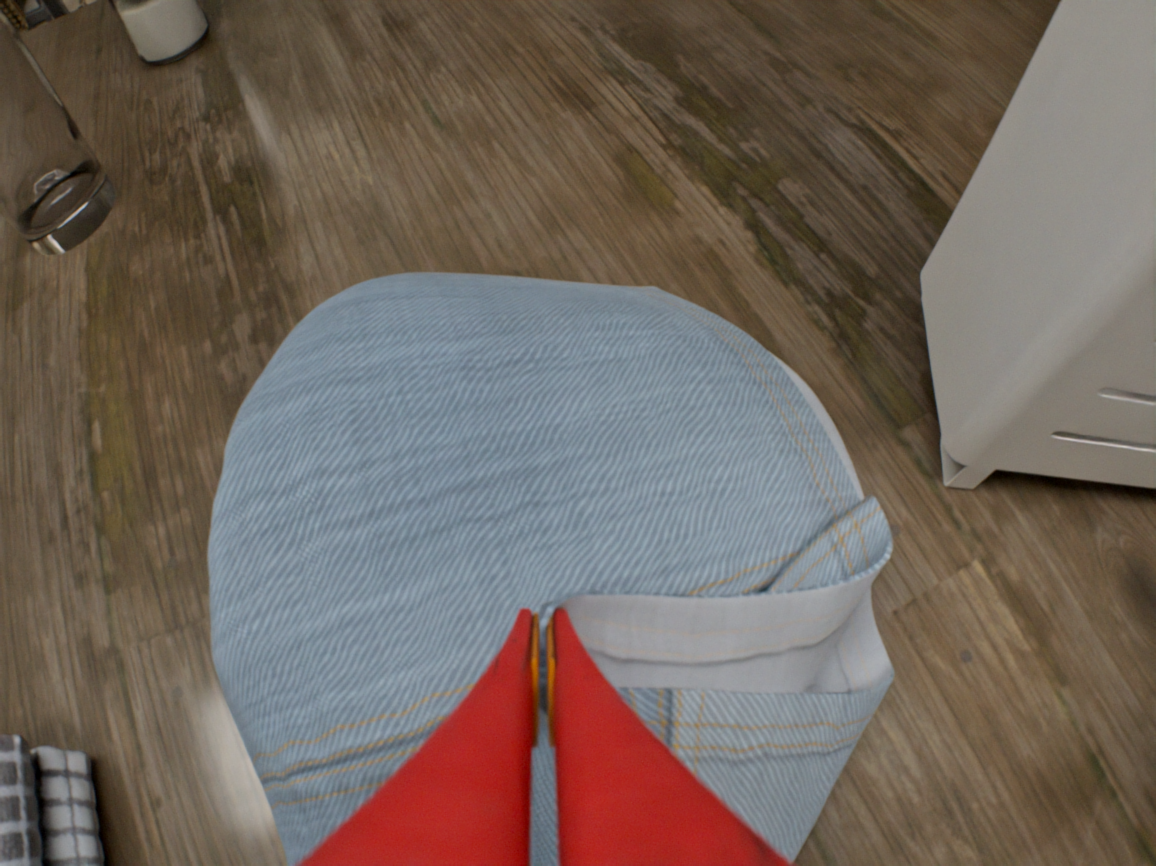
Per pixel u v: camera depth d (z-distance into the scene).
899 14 0.409
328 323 0.197
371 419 0.179
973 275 0.223
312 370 0.182
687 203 0.328
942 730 0.219
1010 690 0.223
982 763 0.213
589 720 0.095
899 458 0.265
